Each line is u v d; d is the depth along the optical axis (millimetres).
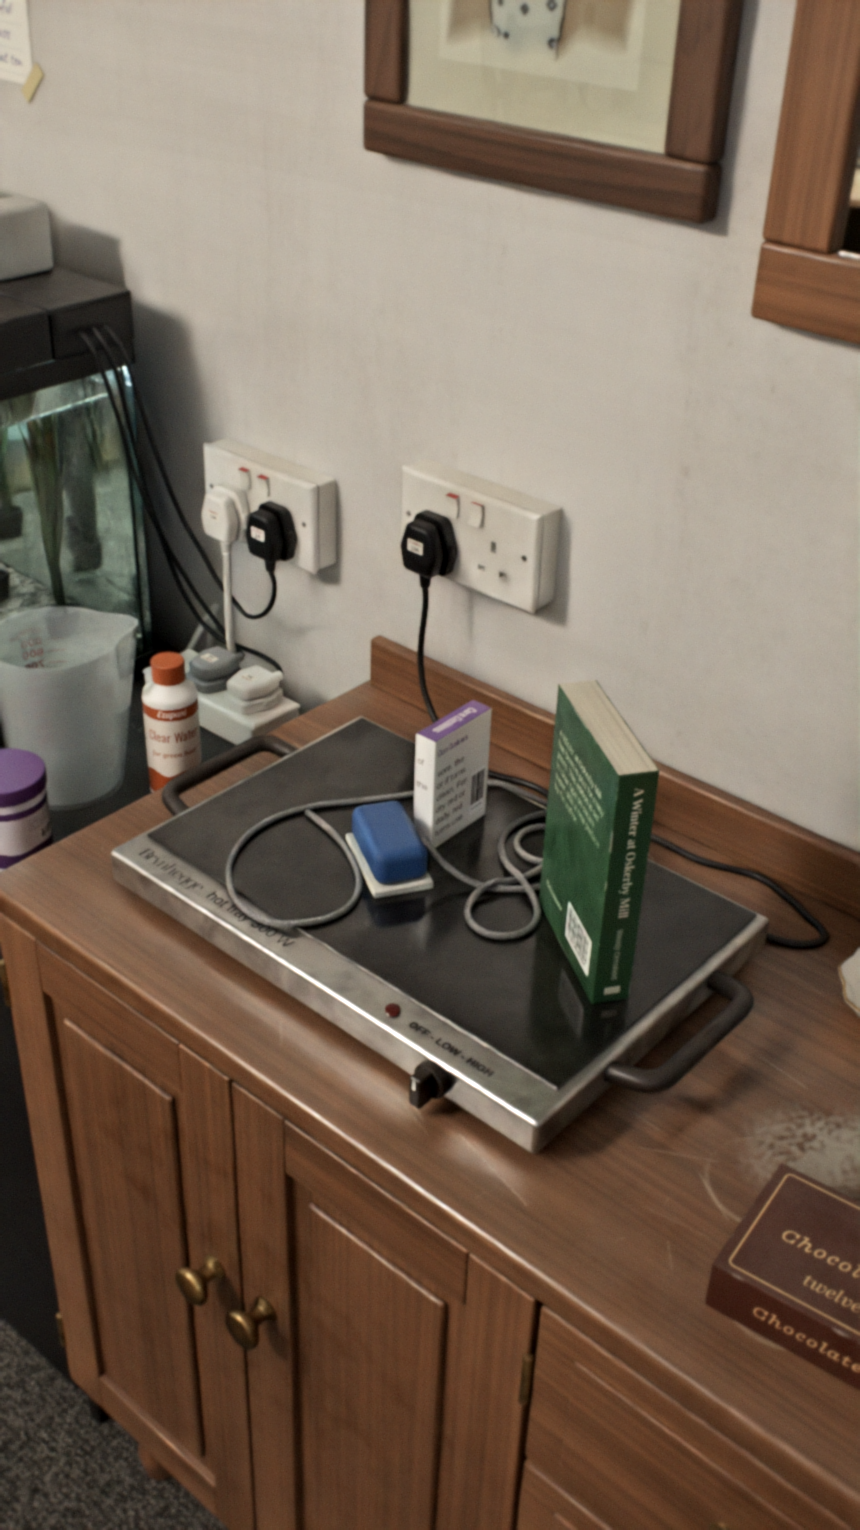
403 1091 967
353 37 1154
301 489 1353
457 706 1327
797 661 1112
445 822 1119
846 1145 939
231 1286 1135
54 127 1430
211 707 1451
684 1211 892
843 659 1085
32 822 1255
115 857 1110
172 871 1093
